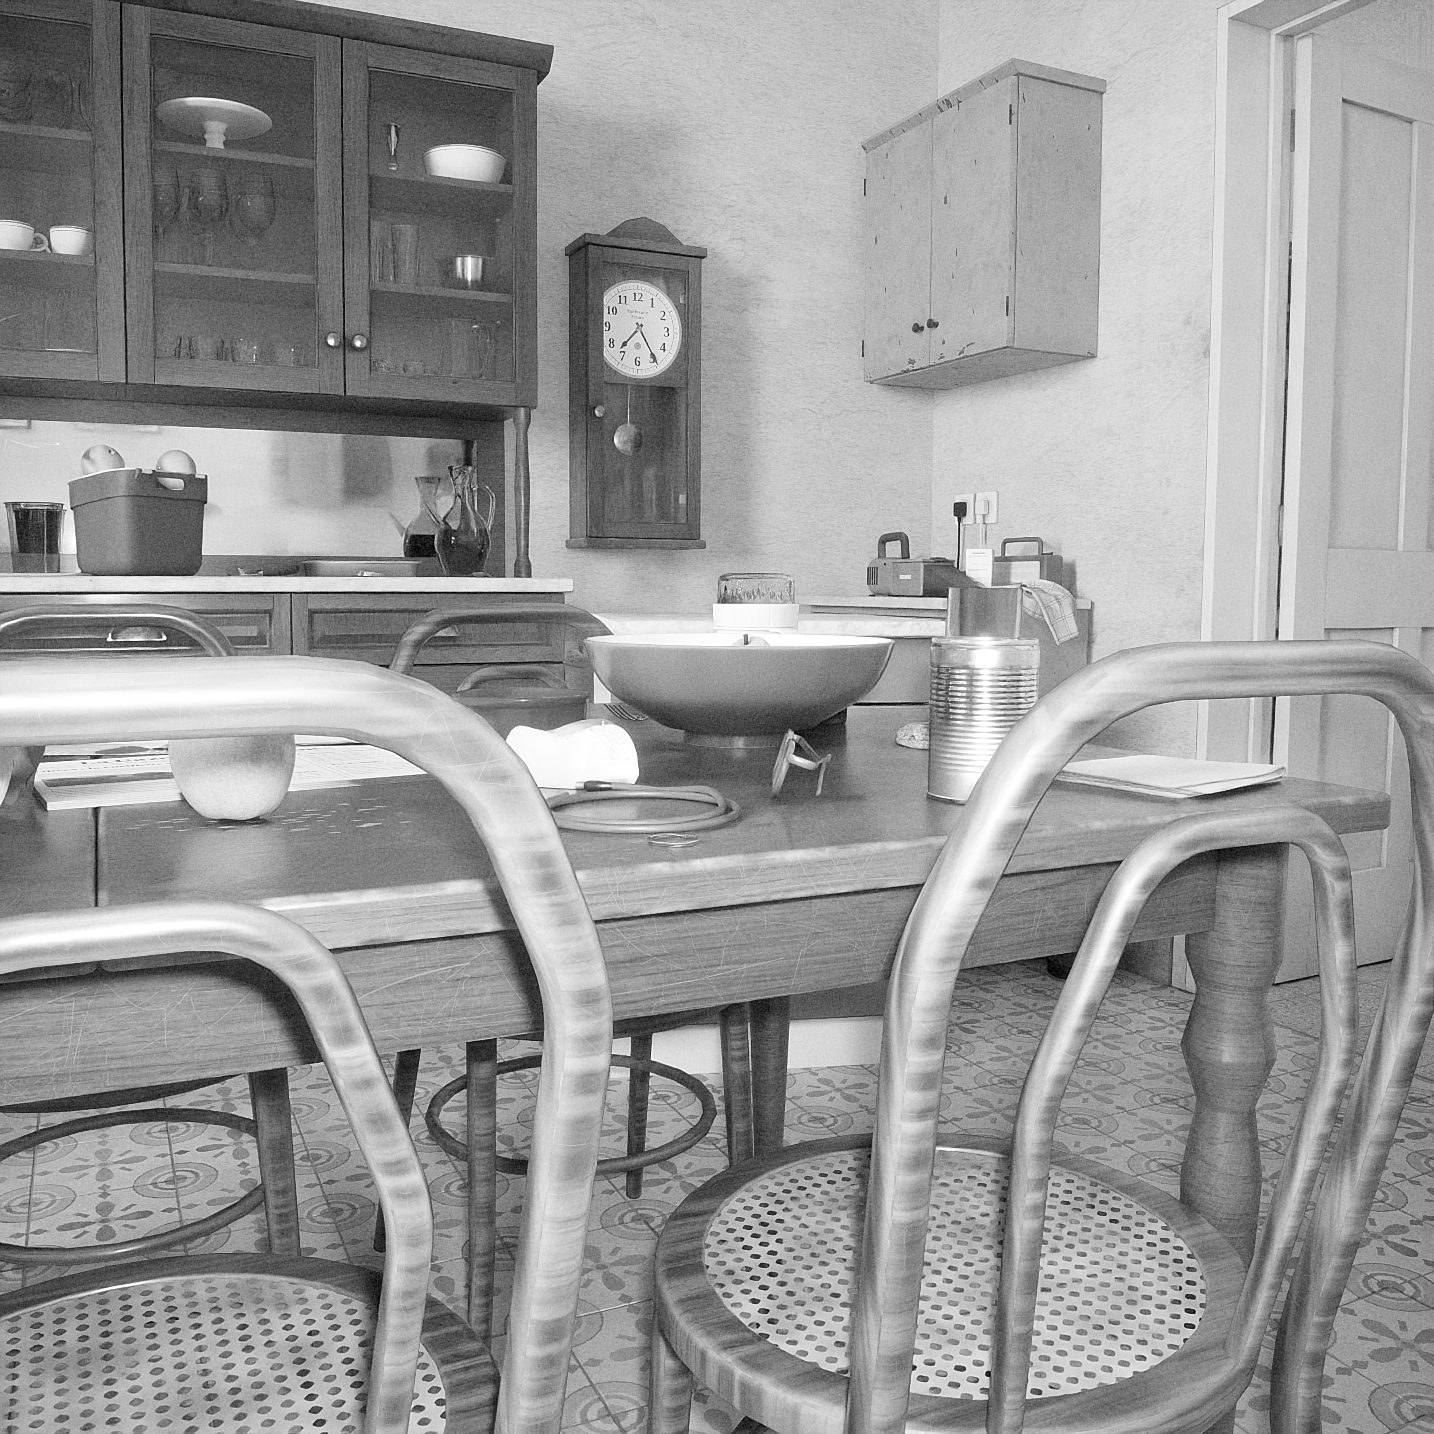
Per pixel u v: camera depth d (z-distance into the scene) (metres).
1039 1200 0.625
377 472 3.029
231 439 2.884
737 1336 0.771
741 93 3.393
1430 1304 1.622
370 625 2.616
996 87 2.992
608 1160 1.425
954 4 3.563
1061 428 3.245
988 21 3.433
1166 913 0.933
